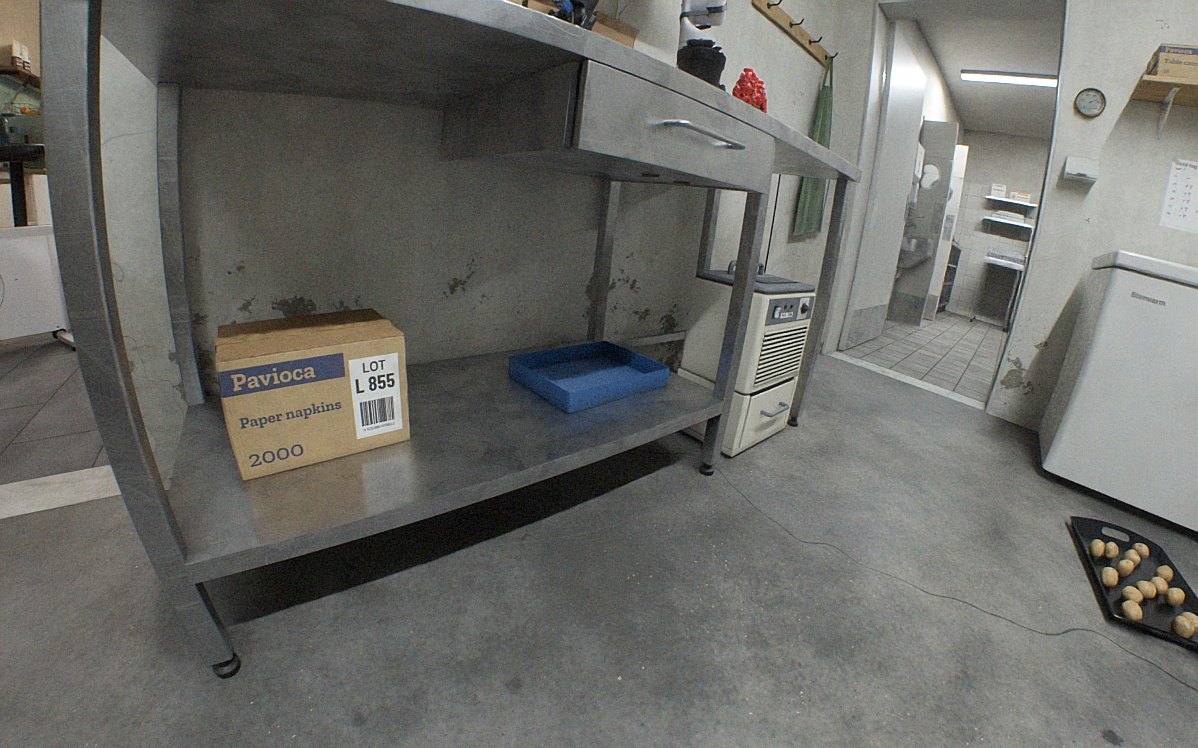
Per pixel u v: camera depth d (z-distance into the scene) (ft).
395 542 2.603
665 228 5.312
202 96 1.998
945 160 11.690
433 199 3.373
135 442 1.073
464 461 2.388
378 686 1.656
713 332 4.153
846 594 2.580
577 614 2.320
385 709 1.557
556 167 3.291
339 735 1.379
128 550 1.842
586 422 3.039
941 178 11.897
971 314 17.209
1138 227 4.170
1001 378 5.957
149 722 1.107
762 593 2.589
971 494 3.813
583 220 4.470
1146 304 3.139
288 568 2.165
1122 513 3.401
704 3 2.936
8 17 5.769
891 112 7.432
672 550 2.936
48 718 0.928
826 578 2.729
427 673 1.791
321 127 2.605
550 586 2.498
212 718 1.238
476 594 2.341
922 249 11.232
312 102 2.500
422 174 3.242
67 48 0.666
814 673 2.002
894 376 7.499
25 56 6.387
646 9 4.088
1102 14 3.862
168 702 1.215
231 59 1.556
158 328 2.203
